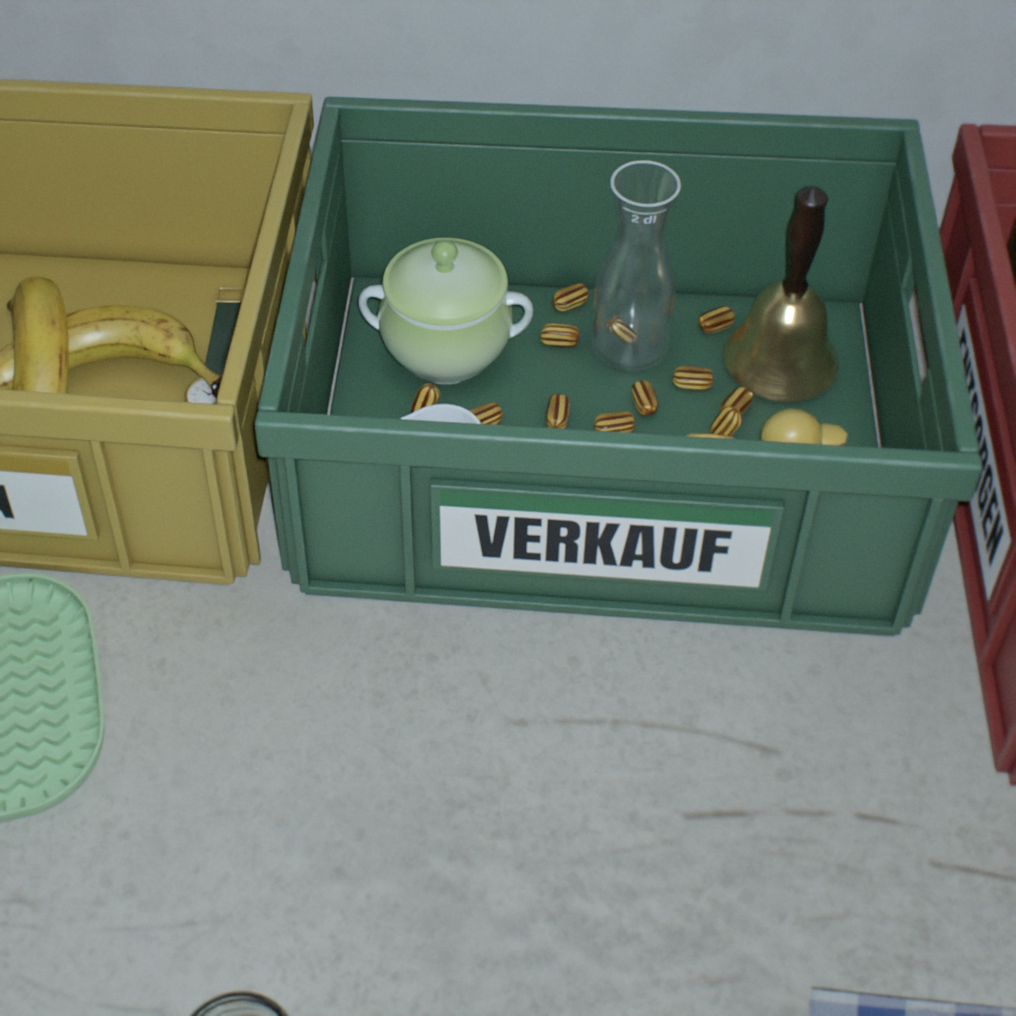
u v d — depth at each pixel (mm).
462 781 957
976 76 1118
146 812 951
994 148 1091
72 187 1218
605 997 867
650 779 954
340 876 920
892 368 1083
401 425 925
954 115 1143
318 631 1034
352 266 1236
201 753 977
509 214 1182
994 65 1111
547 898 906
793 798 942
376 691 1002
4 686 1011
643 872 914
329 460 945
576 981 873
